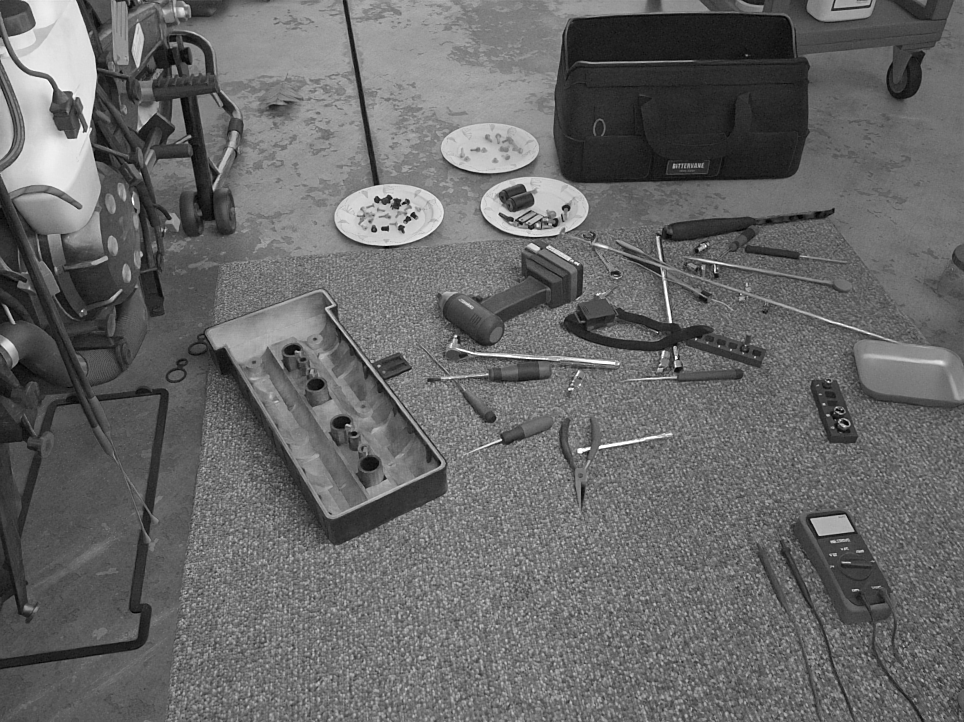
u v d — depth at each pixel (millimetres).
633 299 1575
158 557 1180
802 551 1179
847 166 1921
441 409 1375
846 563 1111
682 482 1267
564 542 1191
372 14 2554
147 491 1260
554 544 1188
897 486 1260
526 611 1113
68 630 1101
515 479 1271
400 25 2495
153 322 1539
